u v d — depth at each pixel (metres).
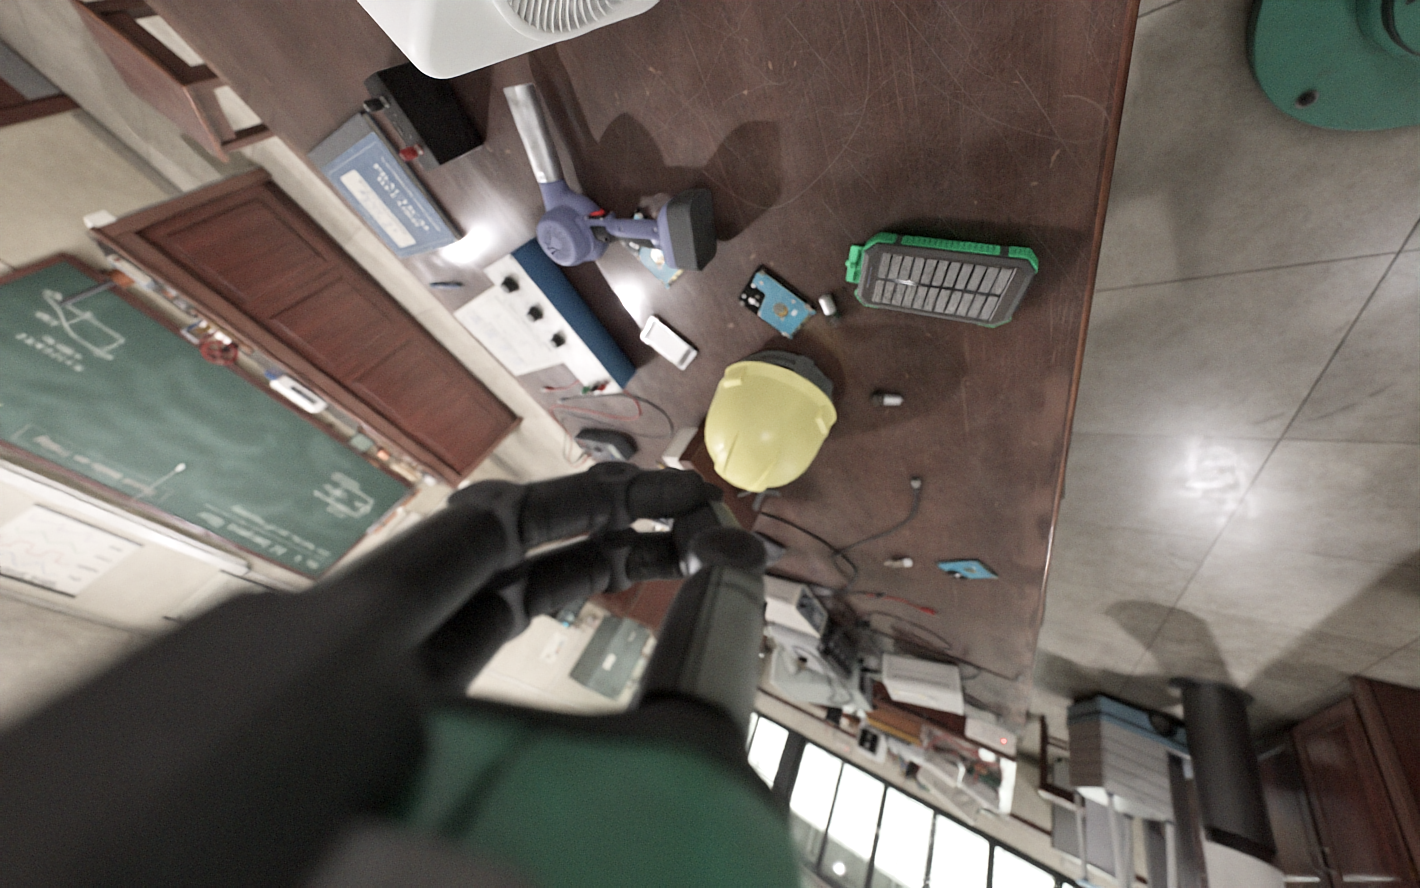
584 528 0.112
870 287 0.466
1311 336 1.014
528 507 0.101
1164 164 0.907
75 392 3.147
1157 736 2.738
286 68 0.648
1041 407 0.514
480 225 0.729
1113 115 0.308
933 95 0.342
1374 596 1.464
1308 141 0.801
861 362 0.585
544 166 0.515
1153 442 1.396
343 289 2.959
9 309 2.930
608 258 0.651
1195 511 1.525
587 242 0.549
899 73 0.341
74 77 2.828
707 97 0.418
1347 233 0.866
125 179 3.292
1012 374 0.498
